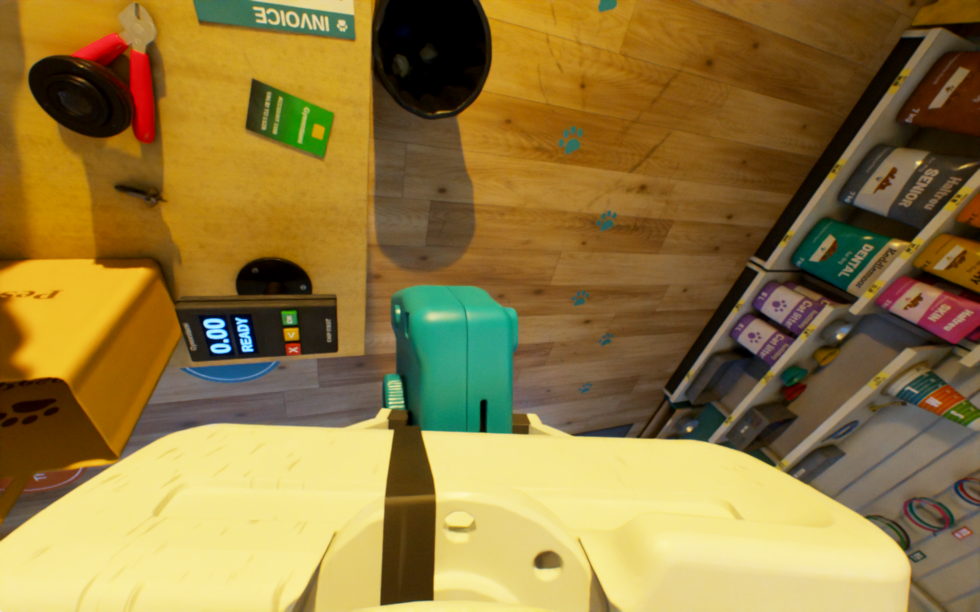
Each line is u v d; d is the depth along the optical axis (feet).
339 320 1.953
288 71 1.287
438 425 0.485
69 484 5.078
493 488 0.238
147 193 1.320
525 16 3.508
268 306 1.396
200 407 4.998
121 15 1.068
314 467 0.334
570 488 0.320
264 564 0.219
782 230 6.362
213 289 1.652
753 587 0.205
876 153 5.414
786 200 6.209
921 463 5.656
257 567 0.217
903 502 5.849
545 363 6.801
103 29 1.098
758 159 5.478
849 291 5.842
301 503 0.293
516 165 4.360
